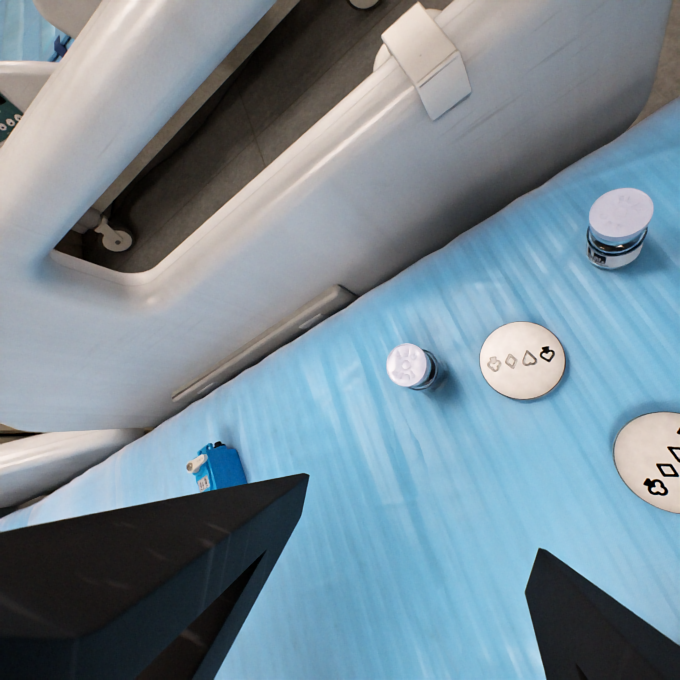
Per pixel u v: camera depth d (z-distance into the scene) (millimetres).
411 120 246
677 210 232
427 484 274
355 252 352
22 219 218
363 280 400
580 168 271
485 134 278
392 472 287
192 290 323
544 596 70
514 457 249
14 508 682
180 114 1370
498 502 250
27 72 949
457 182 313
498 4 210
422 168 287
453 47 211
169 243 1635
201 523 53
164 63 175
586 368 239
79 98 179
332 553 302
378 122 244
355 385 322
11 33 1143
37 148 193
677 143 239
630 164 250
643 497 204
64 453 555
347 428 314
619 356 231
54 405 415
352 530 297
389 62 241
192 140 1707
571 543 226
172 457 421
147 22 162
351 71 1276
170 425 441
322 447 324
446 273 301
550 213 269
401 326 309
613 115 304
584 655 58
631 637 52
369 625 275
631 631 53
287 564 319
